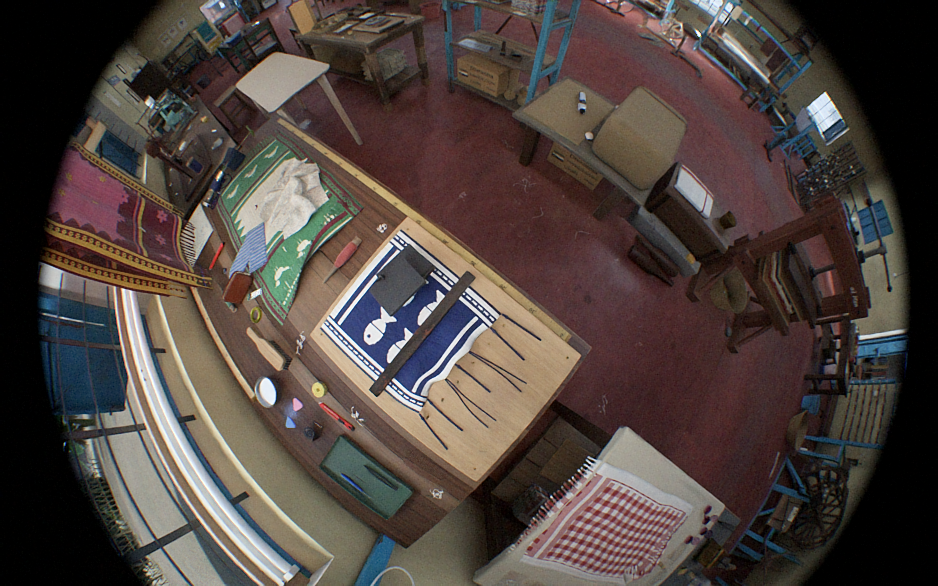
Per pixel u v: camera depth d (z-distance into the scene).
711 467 1.278
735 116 2.027
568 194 1.609
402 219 0.708
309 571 0.373
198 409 0.445
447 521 0.872
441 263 0.668
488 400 0.615
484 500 1.086
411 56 1.891
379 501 0.572
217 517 0.216
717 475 1.259
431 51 1.907
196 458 0.260
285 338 0.647
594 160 1.190
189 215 0.819
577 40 2.041
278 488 0.471
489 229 1.555
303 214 0.694
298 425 0.605
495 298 0.656
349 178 0.733
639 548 0.547
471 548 0.766
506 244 1.540
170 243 0.390
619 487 0.602
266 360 0.634
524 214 1.576
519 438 0.616
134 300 0.301
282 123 0.792
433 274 0.663
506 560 0.558
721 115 1.973
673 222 1.327
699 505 0.568
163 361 0.460
